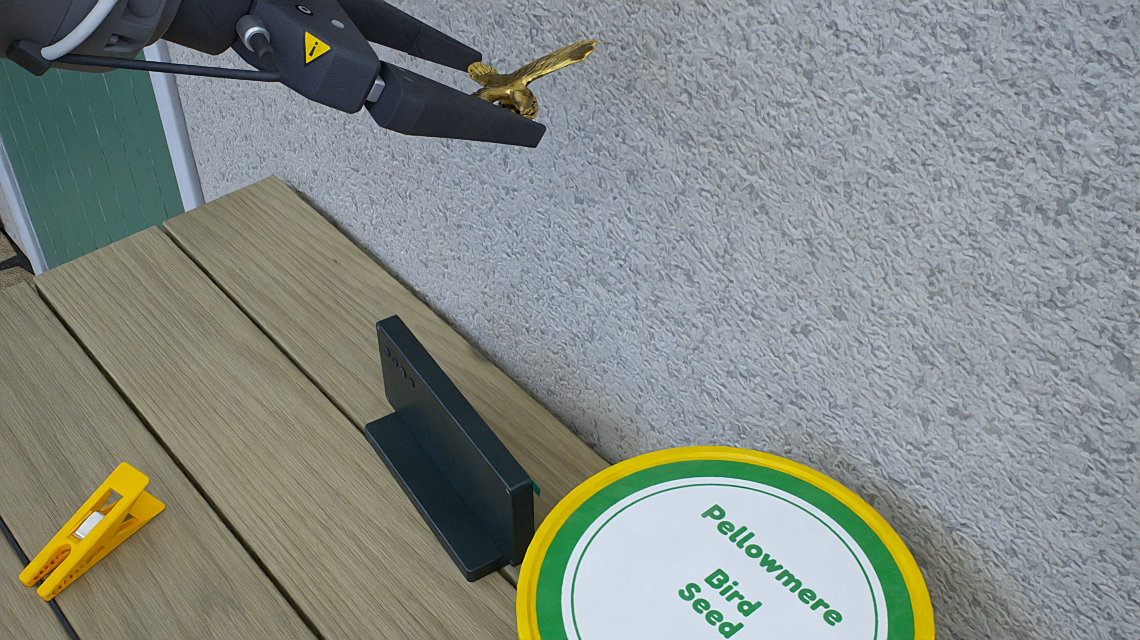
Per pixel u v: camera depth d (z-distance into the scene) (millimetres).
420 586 809
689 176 688
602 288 811
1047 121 493
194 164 1361
